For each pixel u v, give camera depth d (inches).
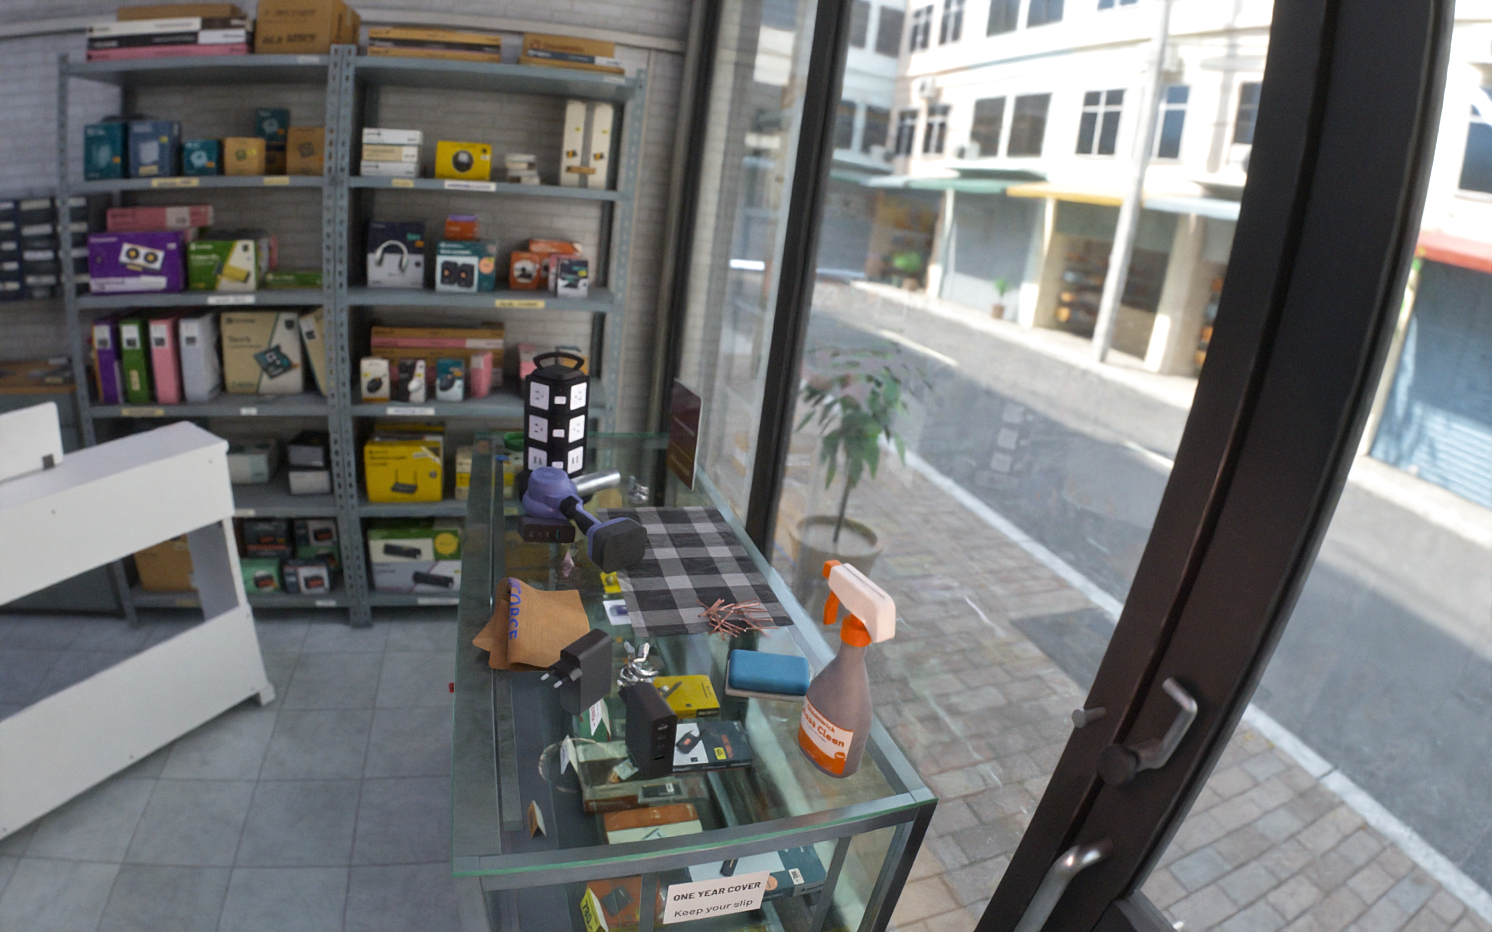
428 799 66.02
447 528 91.62
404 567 91.55
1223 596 18.76
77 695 50.60
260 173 68.71
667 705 26.89
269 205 81.46
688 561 44.99
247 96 74.90
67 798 49.79
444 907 54.68
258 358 78.52
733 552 47.02
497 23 81.79
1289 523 16.72
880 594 26.20
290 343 79.40
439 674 85.01
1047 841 24.64
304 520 90.19
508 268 96.17
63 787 49.38
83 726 51.35
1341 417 15.21
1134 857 21.09
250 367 78.53
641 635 36.74
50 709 47.96
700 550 46.67
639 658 32.70
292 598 86.15
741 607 40.31
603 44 80.82
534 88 81.44
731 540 48.66
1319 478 15.86
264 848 55.14
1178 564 19.90
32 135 64.76
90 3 61.49
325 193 69.65
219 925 46.36
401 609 96.59
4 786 43.50
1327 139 14.73
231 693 68.21
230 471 84.54
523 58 72.87
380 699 78.44
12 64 59.89
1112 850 21.97
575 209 96.04
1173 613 20.31
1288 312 16.55
